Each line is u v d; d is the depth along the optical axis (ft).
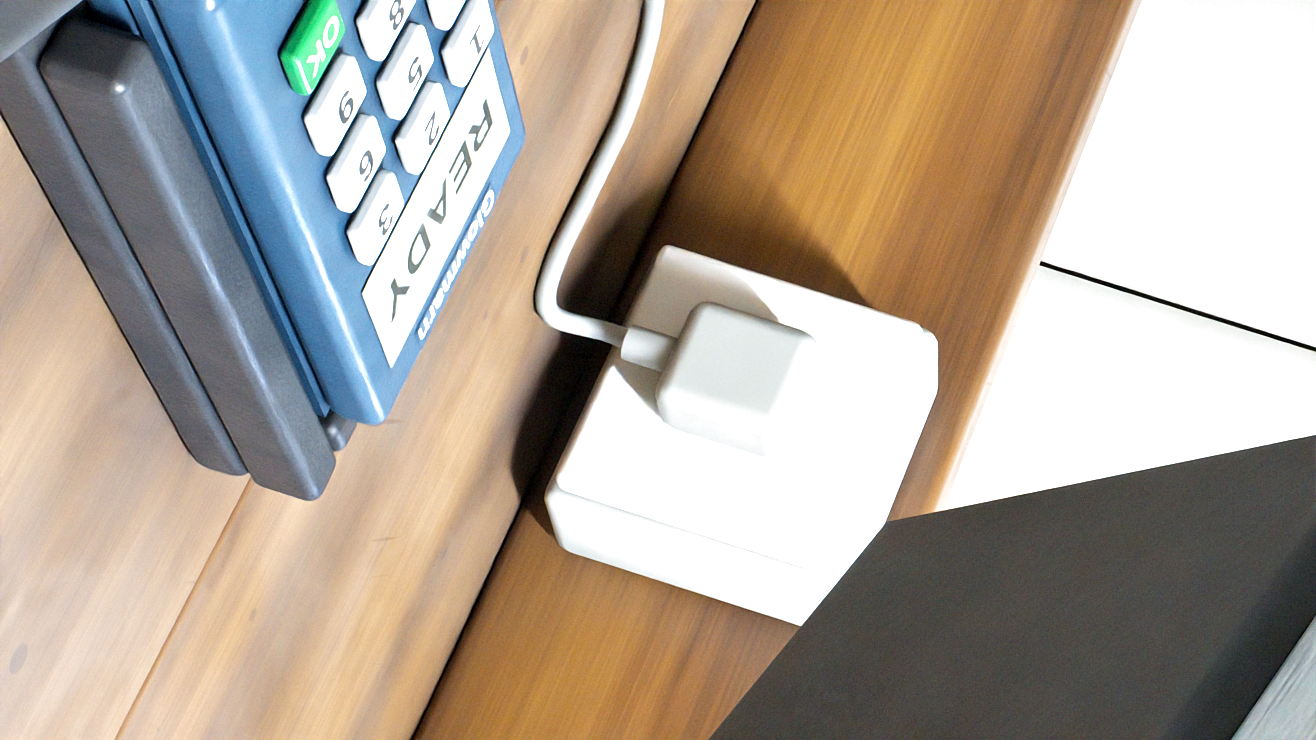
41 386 1.788
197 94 1.641
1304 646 0.302
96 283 1.819
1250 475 0.328
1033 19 3.203
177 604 2.107
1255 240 6.710
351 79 1.729
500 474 2.794
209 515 2.114
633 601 2.851
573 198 2.742
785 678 0.372
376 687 2.621
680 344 2.719
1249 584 0.306
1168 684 0.300
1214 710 0.294
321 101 1.709
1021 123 3.141
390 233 1.914
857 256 3.048
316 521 2.337
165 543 2.051
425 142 1.884
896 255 3.053
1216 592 0.310
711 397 2.695
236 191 1.743
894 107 3.134
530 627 2.828
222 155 1.703
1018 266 3.062
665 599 2.855
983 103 3.148
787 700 0.366
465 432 2.646
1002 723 0.318
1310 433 6.576
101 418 1.886
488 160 2.057
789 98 3.126
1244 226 6.724
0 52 0.304
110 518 1.947
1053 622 0.331
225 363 1.853
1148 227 6.697
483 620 2.826
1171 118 6.836
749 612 2.858
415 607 2.661
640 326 2.744
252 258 1.820
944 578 0.364
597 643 2.828
